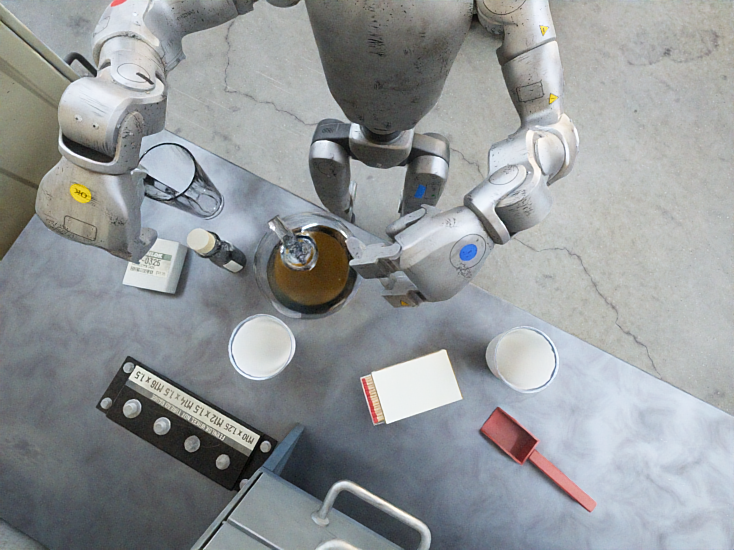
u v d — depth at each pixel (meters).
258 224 0.590
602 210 1.538
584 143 1.594
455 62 1.668
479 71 1.660
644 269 1.492
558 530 0.509
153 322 0.562
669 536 0.507
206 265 0.578
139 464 0.525
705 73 1.657
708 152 1.586
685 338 1.441
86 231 0.363
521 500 0.516
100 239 0.368
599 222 1.529
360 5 0.436
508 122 1.613
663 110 1.623
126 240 0.376
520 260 1.499
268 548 0.242
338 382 0.545
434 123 1.612
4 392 0.543
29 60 0.636
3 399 0.541
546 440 0.530
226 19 0.457
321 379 0.546
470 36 1.693
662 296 1.472
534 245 1.511
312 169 0.868
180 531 0.509
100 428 0.534
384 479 0.521
